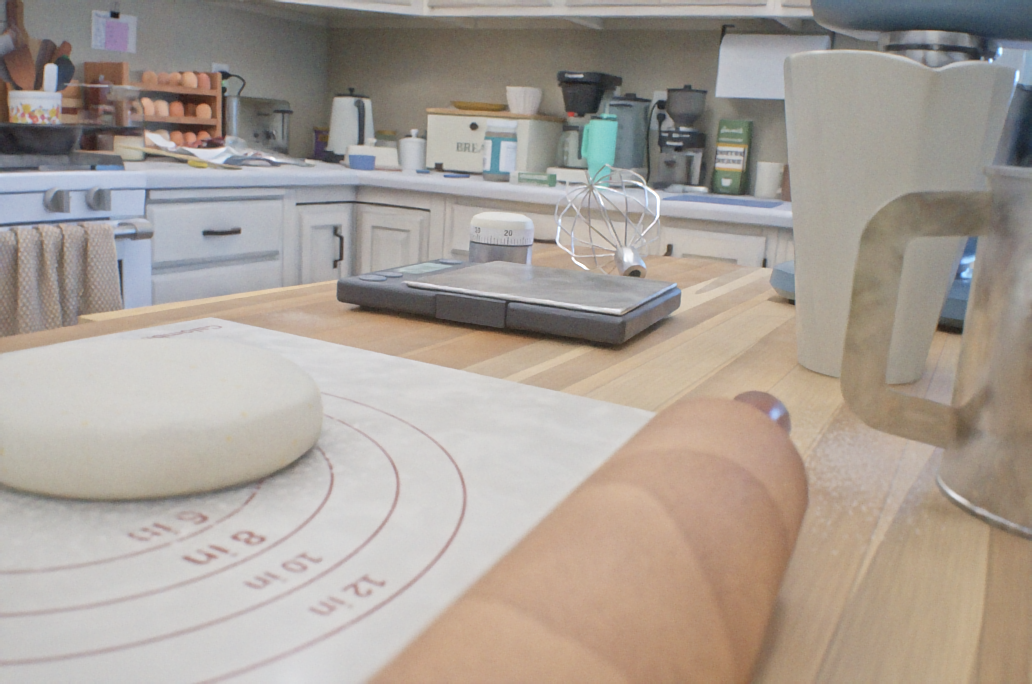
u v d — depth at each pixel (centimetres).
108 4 252.7
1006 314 34.8
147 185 197.2
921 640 26.5
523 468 37.6
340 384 48.1
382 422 42.3
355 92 333.4
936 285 55.3
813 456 42.3
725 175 264.8
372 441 39.7
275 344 55.9
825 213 55.5
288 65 319.7
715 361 60.1
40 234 166.2
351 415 43.1
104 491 31.1
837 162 54.0
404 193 257.5
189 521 30.7
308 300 71.6
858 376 38.1
